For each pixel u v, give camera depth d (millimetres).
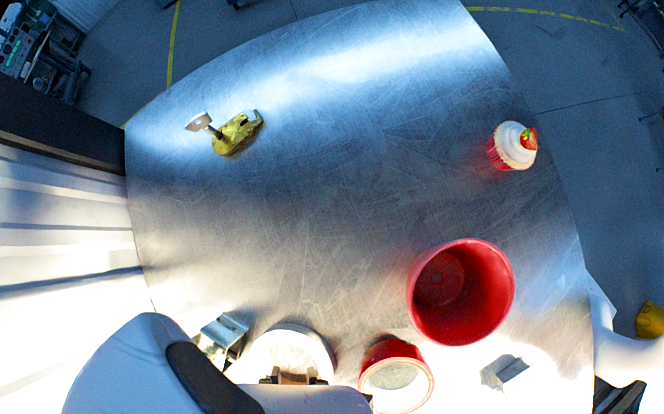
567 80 1361
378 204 299
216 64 287
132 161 267
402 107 307
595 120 1369
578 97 1363
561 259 319
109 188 237
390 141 304
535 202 318
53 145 102
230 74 289
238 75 290
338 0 1237
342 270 293
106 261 207
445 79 315
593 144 1352
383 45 310
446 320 254
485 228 310
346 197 297
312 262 290
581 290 322
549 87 1336
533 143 250
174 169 276
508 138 264
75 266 142
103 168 223
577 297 320
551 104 1328
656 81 1591
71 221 147
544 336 313
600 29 1494
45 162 94
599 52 1447
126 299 219
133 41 1069
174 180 276
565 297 318
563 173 1309
